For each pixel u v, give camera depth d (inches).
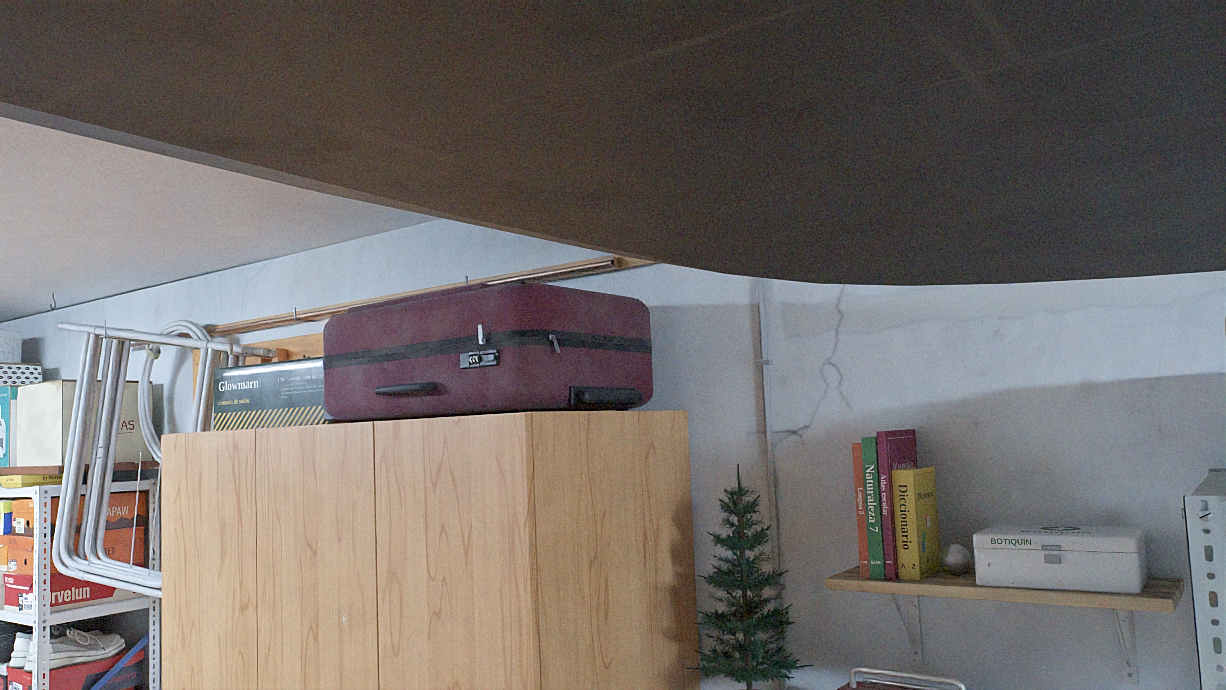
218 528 83.84
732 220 8.92
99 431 120.19
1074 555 56.76
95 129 6.07
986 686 66.20
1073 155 7.19
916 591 61.45
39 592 117.56
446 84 5.20
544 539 63.66
